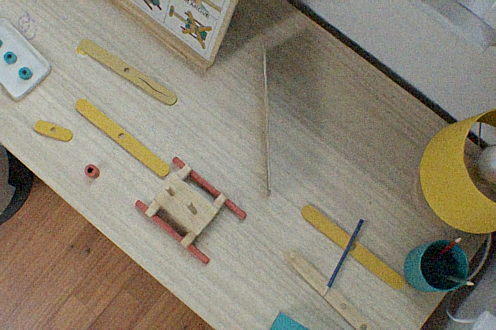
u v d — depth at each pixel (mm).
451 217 893
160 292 1640
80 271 1651
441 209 898
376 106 1101
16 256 1659
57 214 1683
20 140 1088
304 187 1071
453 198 850
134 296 1638
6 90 1107
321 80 1111
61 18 1137
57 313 1628
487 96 969
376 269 1036
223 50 1123
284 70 1115
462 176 804
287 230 1056
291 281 1038
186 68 1116
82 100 1097
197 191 1069
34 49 1107
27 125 1094
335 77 1113
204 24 1043
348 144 1087
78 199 1066
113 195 1068
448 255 1021
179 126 1093
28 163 1079
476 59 904
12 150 1084
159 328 1621
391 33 1020
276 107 1101
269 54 1122
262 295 1033
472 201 815
